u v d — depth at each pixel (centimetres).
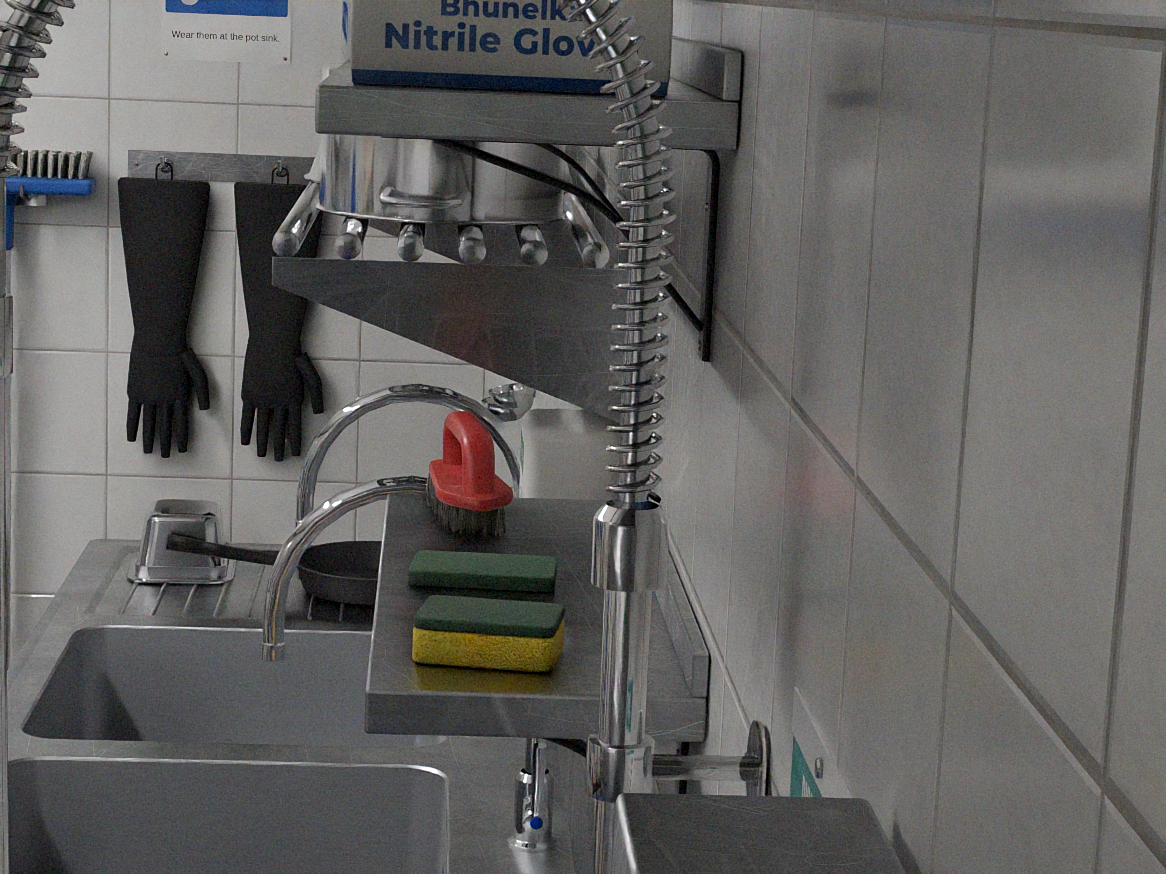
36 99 375.7
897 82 97.6
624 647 125.6
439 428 389.1
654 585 124.7
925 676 88.5
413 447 389.5
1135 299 63.5
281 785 282.3
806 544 117.1
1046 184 73.2
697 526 164.6
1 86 118.8
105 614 345.0
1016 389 76.1
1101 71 67.5
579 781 248.5
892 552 95.5
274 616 251.2
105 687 338.2
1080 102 69.6
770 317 132.2
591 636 168.4
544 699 154.2
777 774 124.2
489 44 148.3
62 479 387.3
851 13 109.1
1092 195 68.0
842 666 106.0
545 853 256.1
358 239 215.9
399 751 287.7
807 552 116.7
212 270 382.3
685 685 157.5
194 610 349.2
